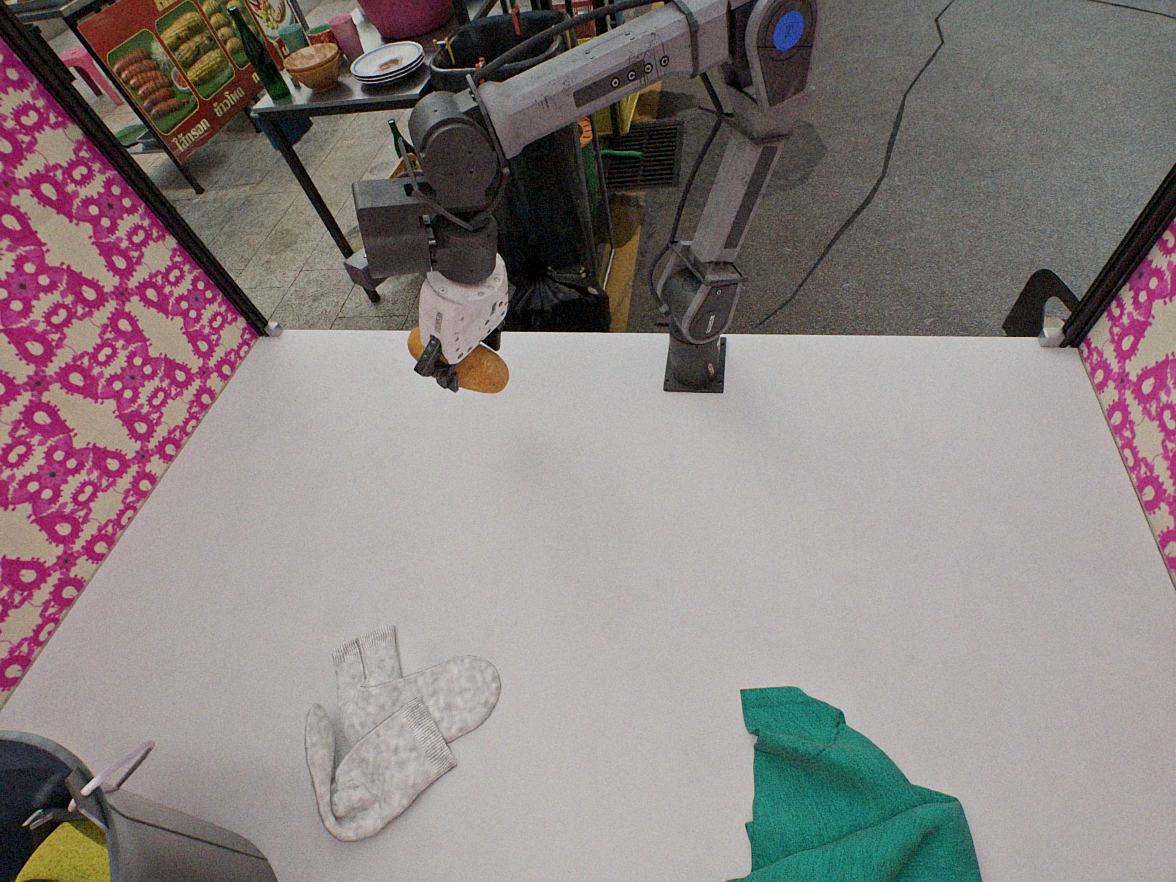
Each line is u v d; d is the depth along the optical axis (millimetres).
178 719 615
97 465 742
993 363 712
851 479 652
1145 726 478
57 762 385
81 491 725
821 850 447
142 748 404
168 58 2742
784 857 460
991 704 504
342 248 1992
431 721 556
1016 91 2322
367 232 465
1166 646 508
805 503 643
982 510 606
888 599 569
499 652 601
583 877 479
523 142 456
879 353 750
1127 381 613
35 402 671
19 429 658
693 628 583
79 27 2372
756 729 493
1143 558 554
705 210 605
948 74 2481
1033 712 496
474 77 434
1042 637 528
